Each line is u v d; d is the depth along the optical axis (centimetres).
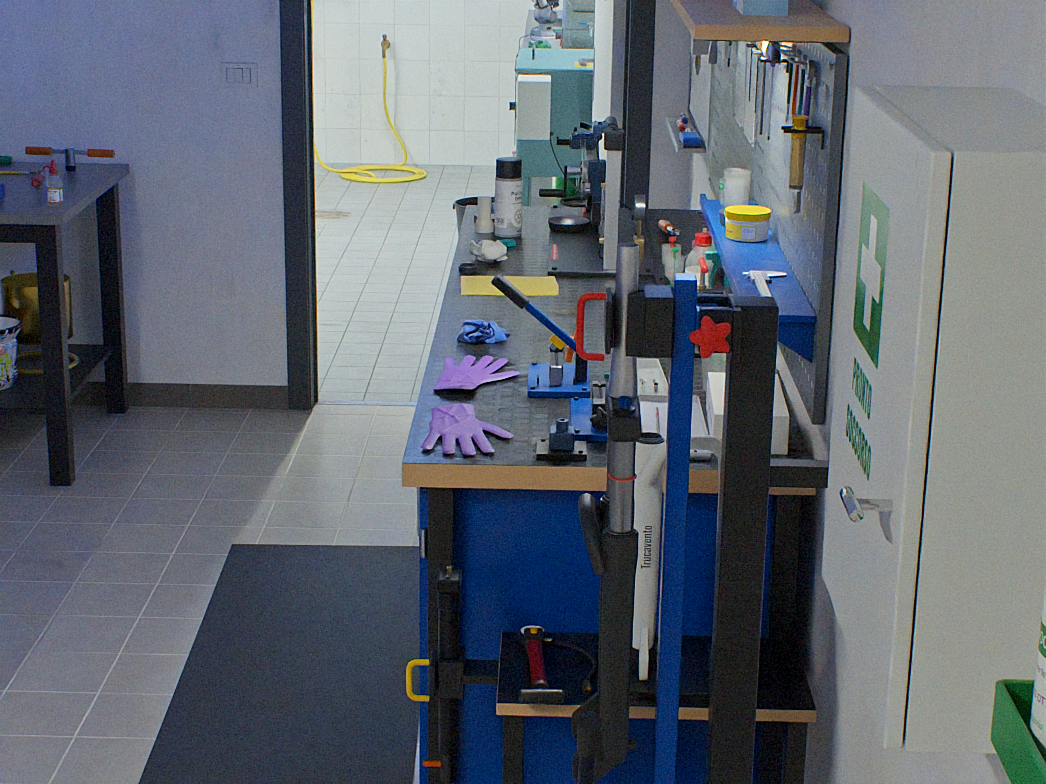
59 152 570.8
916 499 146.2
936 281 141.1
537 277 409.2
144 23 578.1
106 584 468.6
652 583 275.5
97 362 576.7
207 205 594.5
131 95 584.6
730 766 254.2
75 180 556.9
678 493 243.9
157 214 595.6
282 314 604.6
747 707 251.6
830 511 183.5
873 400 160.6
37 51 581.1
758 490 242.5
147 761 378.8
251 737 389.6
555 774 309.6
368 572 477.6
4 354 543.5
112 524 509.1
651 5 572.8
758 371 237.8
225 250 598.7
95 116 586.8
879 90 171.1
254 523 511.6
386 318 730.1
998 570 147.7
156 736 390.6
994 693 136.0
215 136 588.0
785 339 287.0
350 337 701.8
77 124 587.6
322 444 578.6
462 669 280.2
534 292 395.8
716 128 465.5
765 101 358.9
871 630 159.2
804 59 299.5
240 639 436.7
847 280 176.0
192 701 405.2
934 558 147.5
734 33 269.8
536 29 934.5
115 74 582.8
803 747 273.1
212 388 611.3
